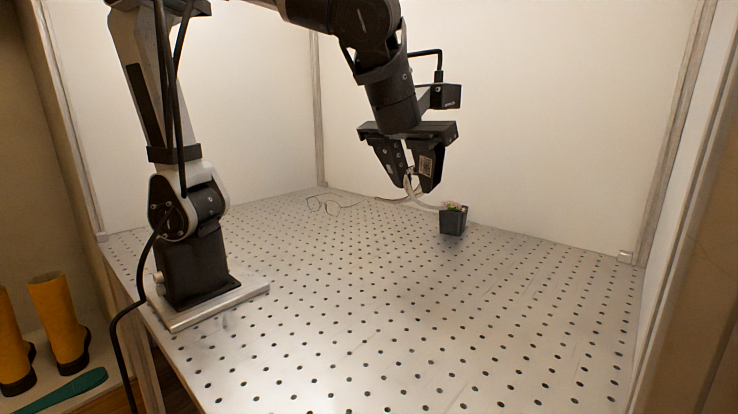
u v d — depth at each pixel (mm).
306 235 692
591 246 606
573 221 618
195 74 769
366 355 358
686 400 51
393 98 360
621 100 531
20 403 911
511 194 687
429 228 726
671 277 51
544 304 447
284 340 381
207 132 814
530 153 644
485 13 645
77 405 909
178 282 423
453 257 587
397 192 903
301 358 354
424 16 736
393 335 388
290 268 551
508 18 619
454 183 774
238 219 793
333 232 707
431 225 744
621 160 548
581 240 615
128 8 351
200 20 756
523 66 619
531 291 478
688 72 463
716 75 256
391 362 348
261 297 468
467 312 431
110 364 1047
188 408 1239
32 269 1175
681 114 473
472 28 669
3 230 1102
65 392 937
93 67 632
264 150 943
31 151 1118
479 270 540
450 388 315
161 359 1480
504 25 627
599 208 584
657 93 500
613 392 309
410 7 755
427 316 423
